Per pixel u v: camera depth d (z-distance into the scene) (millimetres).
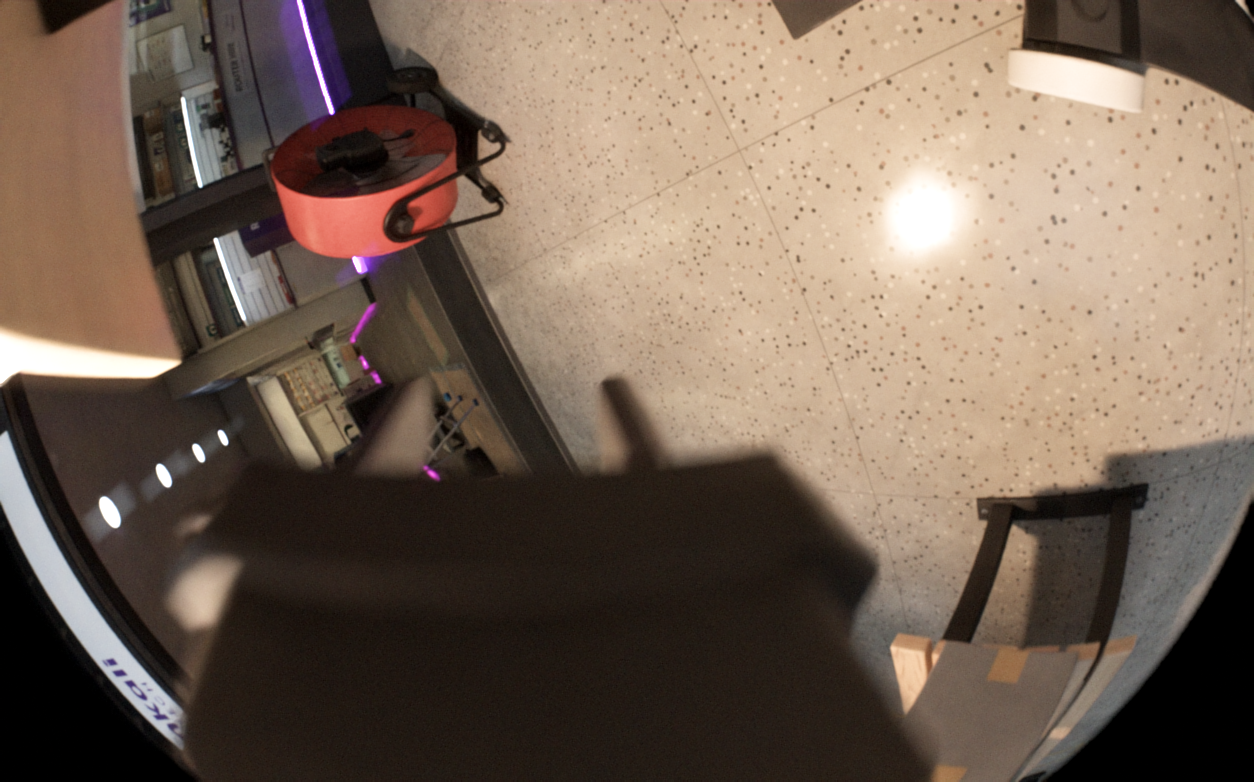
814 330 943
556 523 56
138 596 1066
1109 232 449
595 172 1265
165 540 1793
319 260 4260
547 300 1758
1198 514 269
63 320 93
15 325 54
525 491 62
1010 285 606
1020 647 678
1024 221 558
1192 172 301
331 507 52
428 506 56
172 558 1738
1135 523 432
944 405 763
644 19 942
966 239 643
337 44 1913
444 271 2553
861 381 896
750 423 1199
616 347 1534
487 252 2000
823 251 860
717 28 830
